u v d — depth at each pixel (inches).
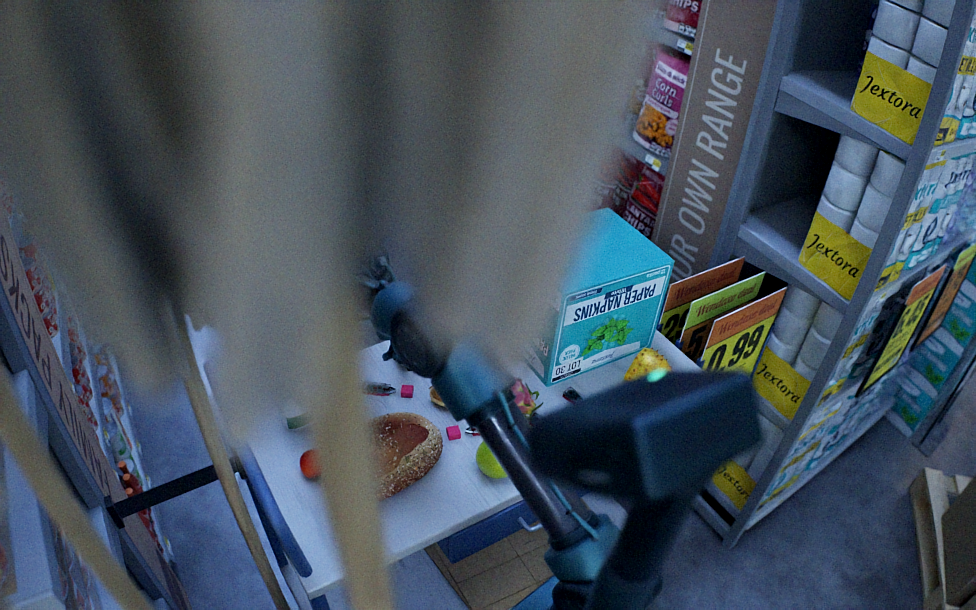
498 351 6.02
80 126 3.43
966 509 75.80
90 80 4.02
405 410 52.95
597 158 5.39
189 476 45.03
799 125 65.79
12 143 3.13
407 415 47.86
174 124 3.60
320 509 45.10
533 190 4.52
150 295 4.87
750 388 16.99
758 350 68.52
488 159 4.08
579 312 52.25
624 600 21.31
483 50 3.55
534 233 4.84
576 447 16.68
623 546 20.07
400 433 45.87
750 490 80.15
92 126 3.58
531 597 44.06
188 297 8.58
